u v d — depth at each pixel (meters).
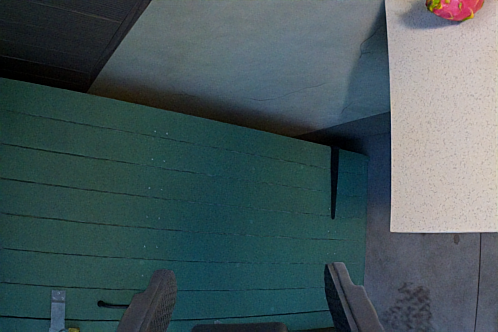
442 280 1.404
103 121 1.183
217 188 1.364
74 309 1.076
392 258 1.627
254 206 1.434
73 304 1.077
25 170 1.049
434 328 1.390
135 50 1.096
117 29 0.973
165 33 0.990
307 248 1.541
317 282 1.551
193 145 1.334
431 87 0.638
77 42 1.045
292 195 1.528
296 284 1.496
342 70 1.146
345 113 1.543
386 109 1.452
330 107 1.486
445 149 0.602
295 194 1.536
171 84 1.355
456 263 1.366
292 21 0.897
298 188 1.547
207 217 1.333
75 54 1.125
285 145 1.536
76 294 1.085
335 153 1.668
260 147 1.474
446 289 1.382
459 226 0.562
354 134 1.833
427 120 0.639
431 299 1.430
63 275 1.073
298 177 1.553
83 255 1.112
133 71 1.252
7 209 1.011
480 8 0.553
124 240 1.180
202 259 1.307
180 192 1.292
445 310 1.367
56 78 1.327
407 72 0.685
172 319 1.244
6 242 1.000
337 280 0.216
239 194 1.407
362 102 1.402
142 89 1.418
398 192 0.673
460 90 0.588
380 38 0.933
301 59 1.097
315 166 1.608
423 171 0.634
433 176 0.616
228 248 1.362
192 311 1.268
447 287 1.380
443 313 1.371
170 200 1.272
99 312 1.113
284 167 1.522
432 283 1.440
